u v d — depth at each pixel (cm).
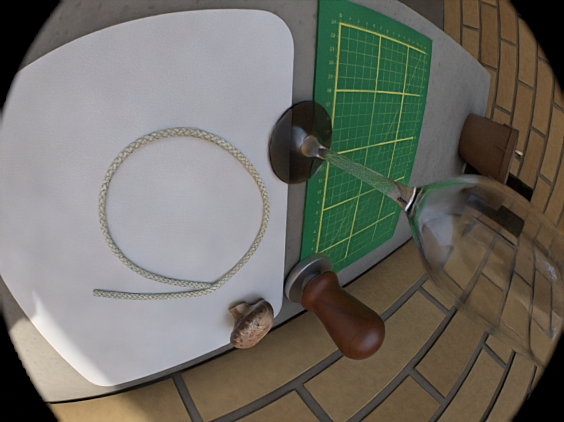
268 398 21.9
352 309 20.7
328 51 15.2
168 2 8.6
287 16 12.5
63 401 13.8
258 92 13.9
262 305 20.7
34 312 9.5
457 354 23.8
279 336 28.1
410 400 20.3
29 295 9.0
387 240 35.4
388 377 23.2
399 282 35.0
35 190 8.0
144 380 20.2
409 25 18.2
